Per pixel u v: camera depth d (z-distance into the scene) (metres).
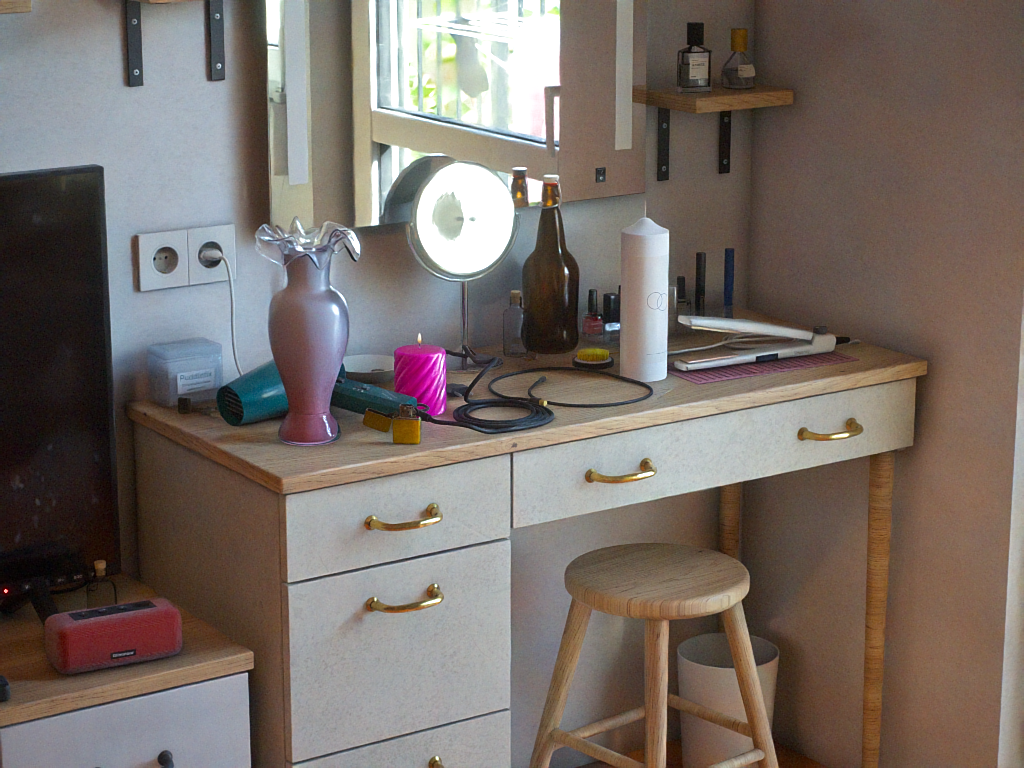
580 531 3.971
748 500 4.148
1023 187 3.507
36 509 3.161
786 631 4.112
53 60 3.276
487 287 3.763
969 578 3.718
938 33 3.607
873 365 3.654
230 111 3.445
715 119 3.952
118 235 3.386
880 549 3.775
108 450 3.203
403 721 3.279
